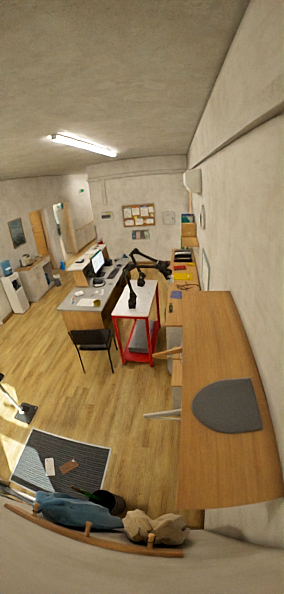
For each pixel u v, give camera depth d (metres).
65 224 7.617
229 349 0.816
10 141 1.484
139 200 5.446
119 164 4.997
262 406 0.560
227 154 1.008
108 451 1.812
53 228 6.141
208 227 2.063
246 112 0.515
